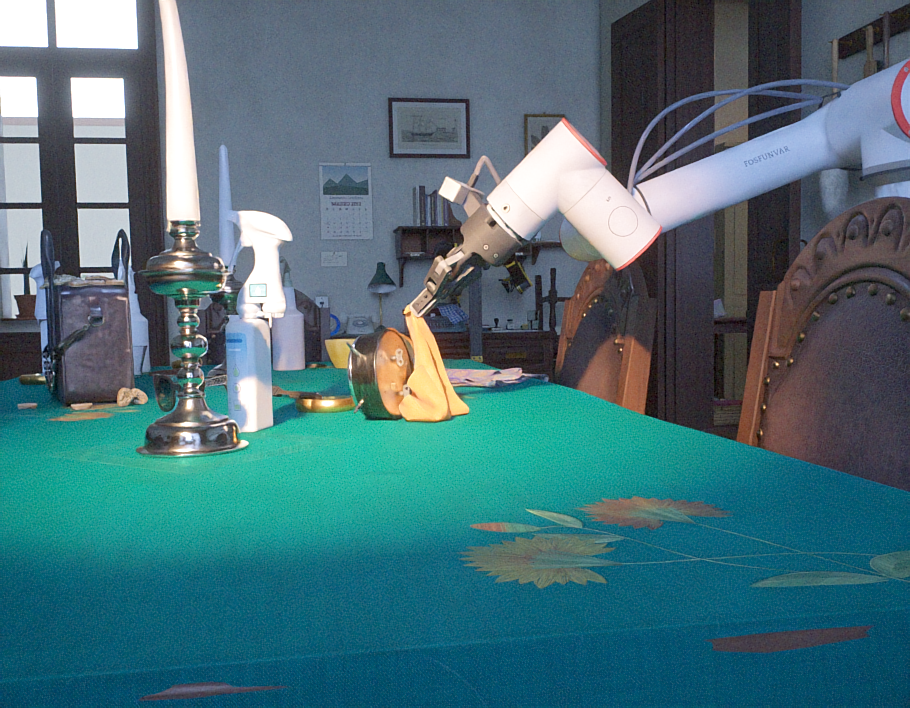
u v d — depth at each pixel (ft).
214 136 16.660
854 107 3.797
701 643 1.279
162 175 16.556
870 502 2.083
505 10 17.386
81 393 4.623
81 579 1.607
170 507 2.188
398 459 2.808
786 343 3.338
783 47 10.433
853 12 9.738
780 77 10.619
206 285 2.987
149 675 1.167
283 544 1.815
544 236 17.802
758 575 1.547
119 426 3.800
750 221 11.713
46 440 3.417
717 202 4.059
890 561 1.616
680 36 14.586
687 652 1.271
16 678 1.162
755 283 11.594
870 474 2.683
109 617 1.400
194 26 16.479
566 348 5.774
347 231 17.144
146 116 16.390
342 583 1.546
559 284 17.916
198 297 3.050
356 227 17.167
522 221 3.710
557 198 3.680
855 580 1.507
